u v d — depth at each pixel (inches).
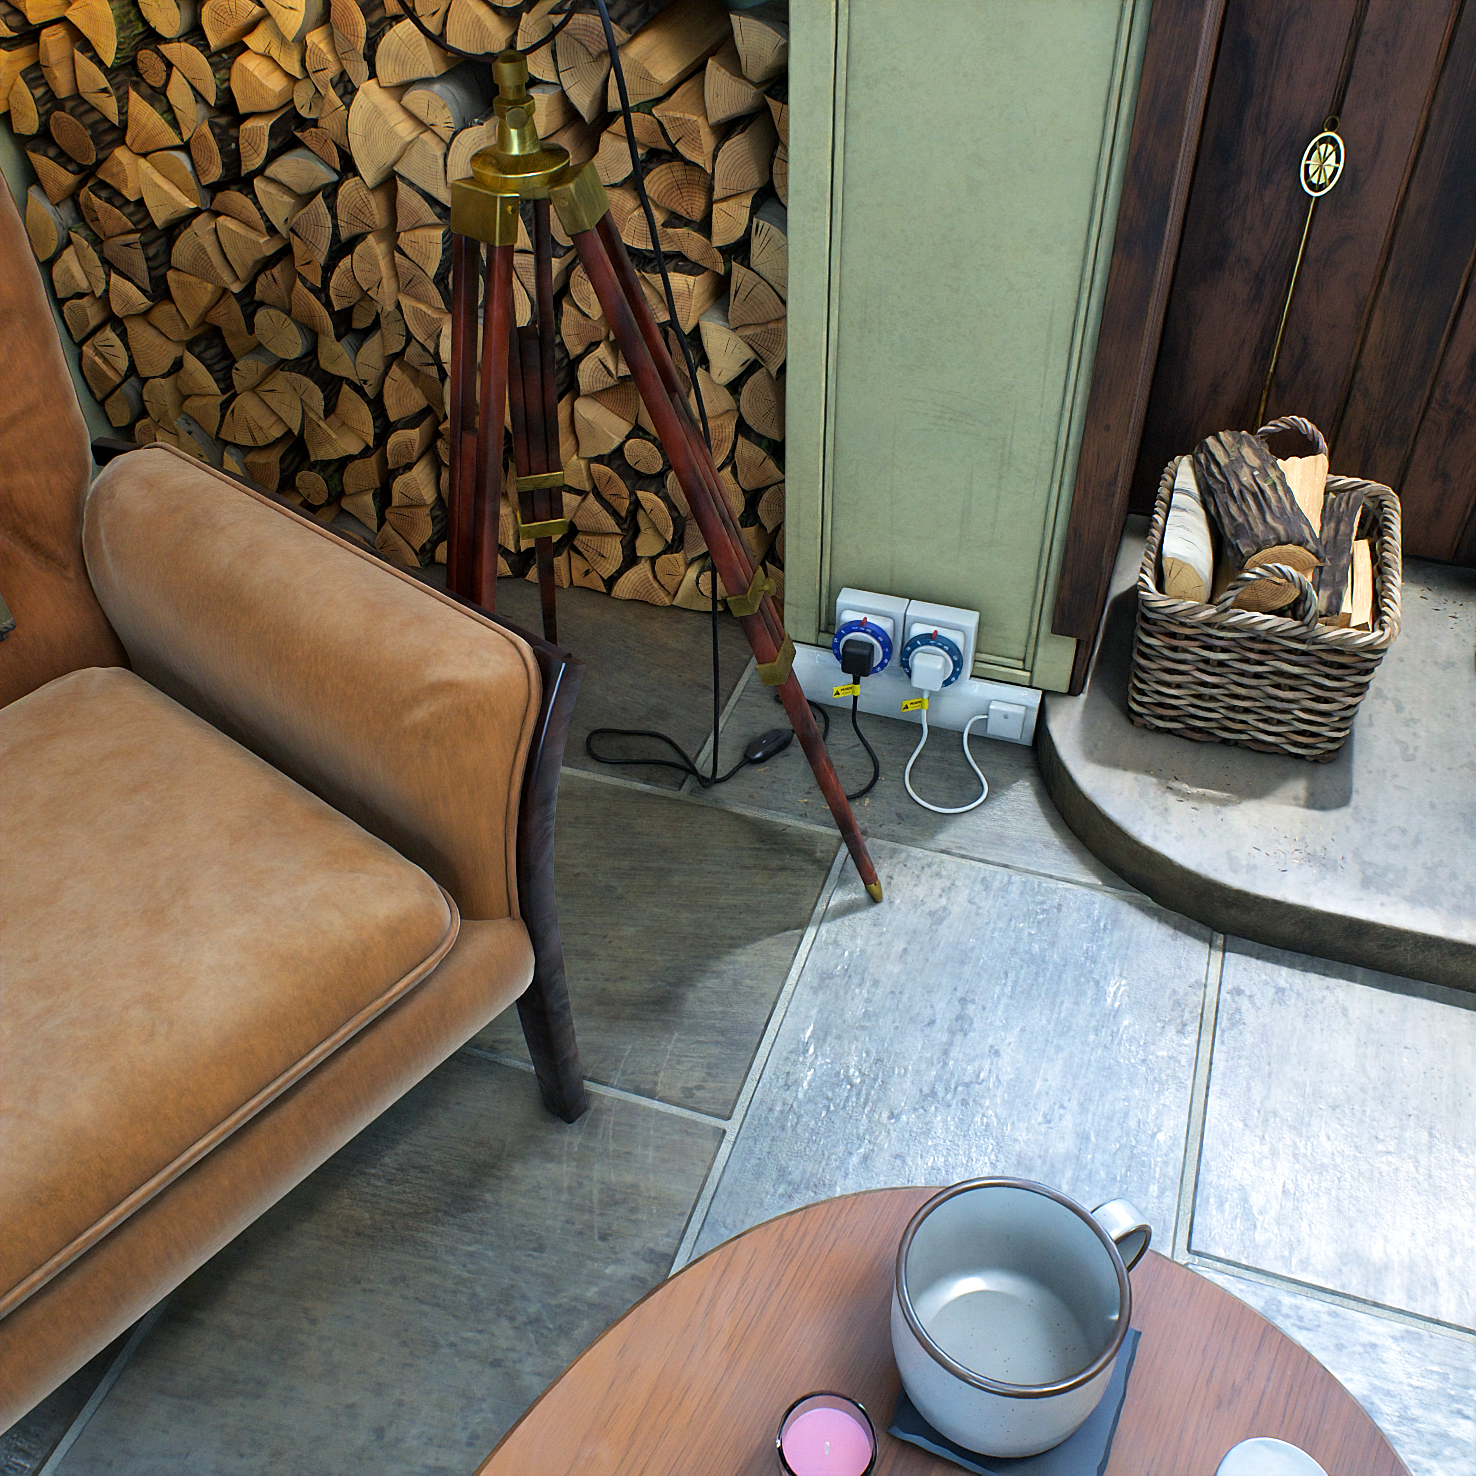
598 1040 57.41
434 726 41.58
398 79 64.19
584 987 59.44
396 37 62.82
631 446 73.48
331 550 45.91
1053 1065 56.22
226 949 38.86
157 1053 36.74
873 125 55.00
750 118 61.21
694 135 60.71
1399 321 69.69
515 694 41.96
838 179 56.47
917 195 56.16
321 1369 47.56
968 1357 27.37
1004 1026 57.66
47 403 48.09
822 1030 57.64
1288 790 63.69
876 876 62.00
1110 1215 26.68
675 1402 27.39
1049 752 67.06
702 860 64.80
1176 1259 50.20
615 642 77.01
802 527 67.34
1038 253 56.06
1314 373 72.61
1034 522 63.68
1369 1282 49.33
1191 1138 53.82
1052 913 62.14
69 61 68.18
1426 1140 53.47
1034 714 68.98
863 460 64.52
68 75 68.35
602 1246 50.73
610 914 62.45
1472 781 63.96
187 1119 37.00
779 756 69.97
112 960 38.48
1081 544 62.44
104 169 70.32
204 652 46.96
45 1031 36.71
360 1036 42.71
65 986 37.80
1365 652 60.10
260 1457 45.46
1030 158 53.89
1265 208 68.42
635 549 78.55
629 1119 54.64
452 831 43.33
